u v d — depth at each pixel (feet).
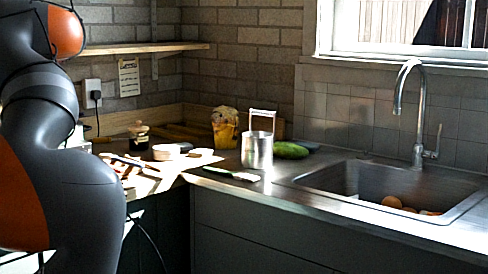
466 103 5.790
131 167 5.663
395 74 6.221
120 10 7.430
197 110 8.279
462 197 5.586
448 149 5.990
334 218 4.636
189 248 6.266
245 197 5.241
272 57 7.329
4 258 4.553
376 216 4.562
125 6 7.483
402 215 4.568
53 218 2.866
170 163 6.185
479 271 4.058
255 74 7.558
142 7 7.705
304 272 5.102
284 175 5.677
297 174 5.691
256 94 7.603
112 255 3.146
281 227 5.191
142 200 5.617
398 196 6.023
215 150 6.797
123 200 3.169
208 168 5.745
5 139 3.048
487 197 5.082
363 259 4.674
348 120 6.718
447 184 5.670
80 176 2.959
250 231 5.451
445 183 5.682
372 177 6.200
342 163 6.264
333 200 4.938
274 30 7.238
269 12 7.243
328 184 6.069
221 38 7.845
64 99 3.368
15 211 2.807
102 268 3.104
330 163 6.129
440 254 4.229
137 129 6.588
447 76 5.854
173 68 8.318
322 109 6.929
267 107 7.517
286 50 7.168
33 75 3.358
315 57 6.794
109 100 7.508
